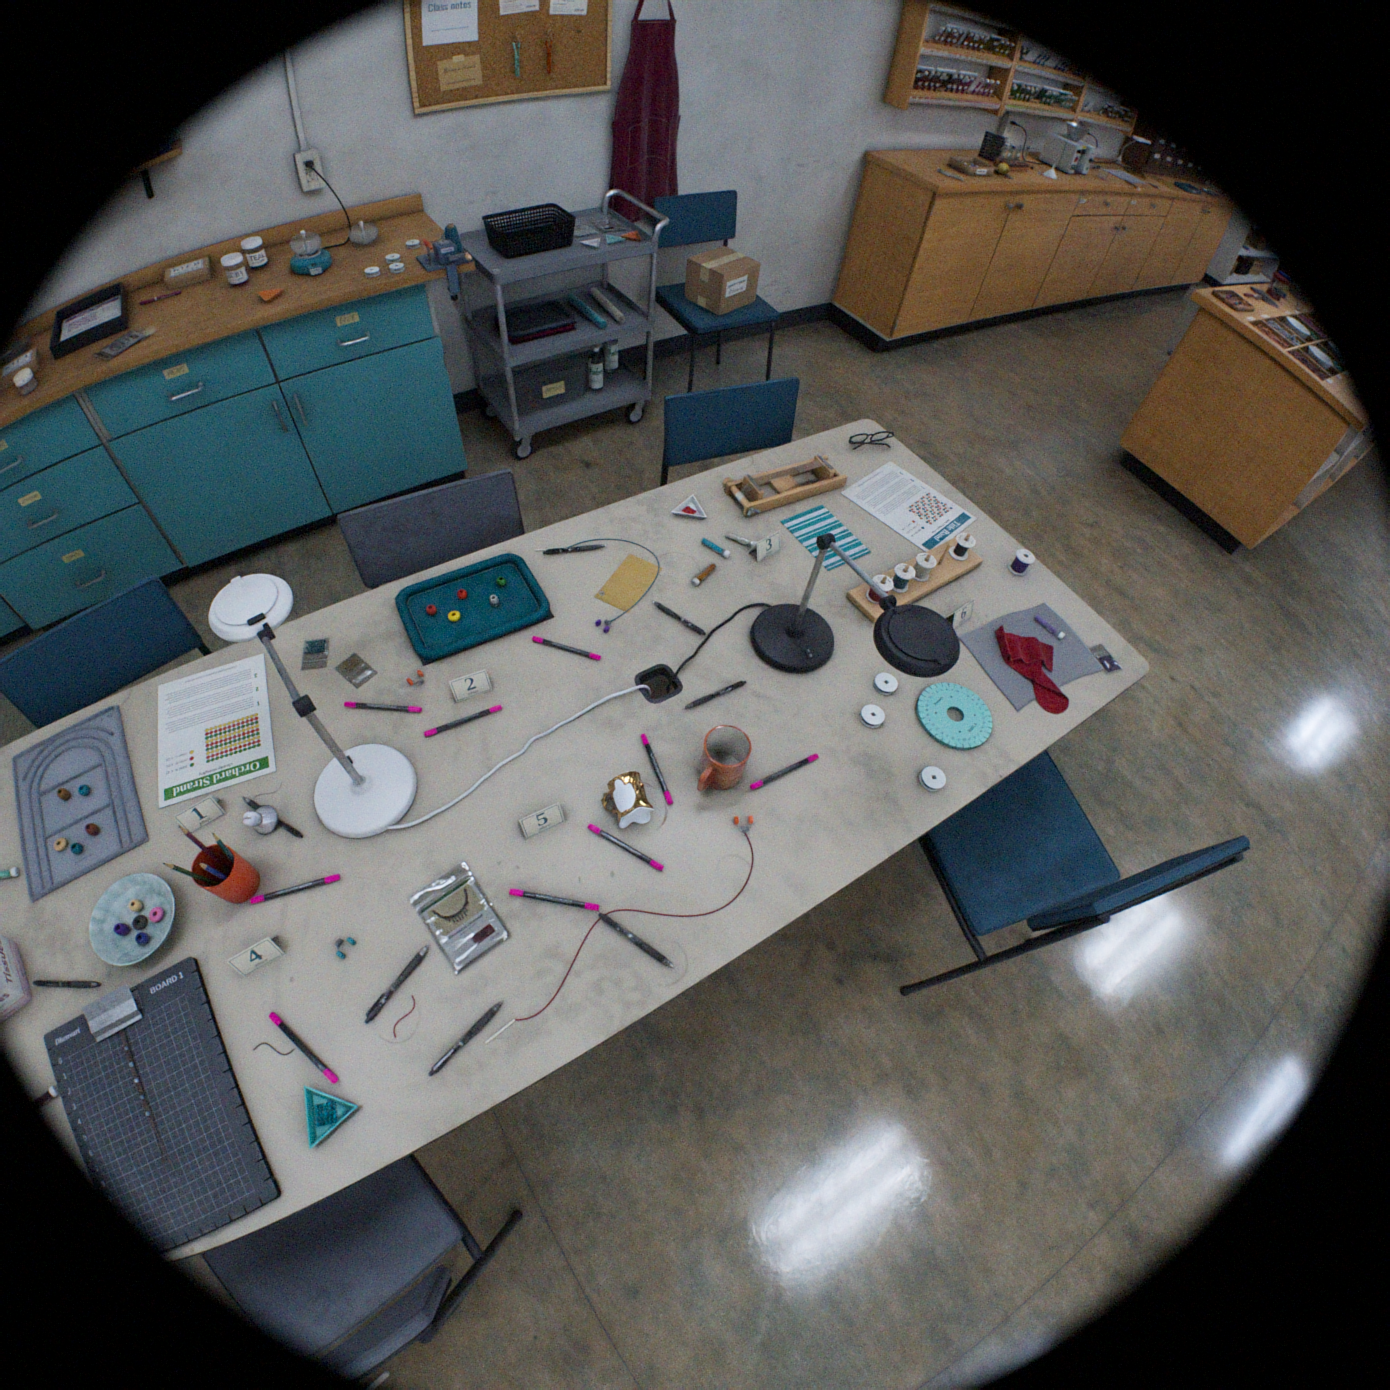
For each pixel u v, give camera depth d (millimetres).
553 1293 1271
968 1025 1636
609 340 2513
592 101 2175
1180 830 1980
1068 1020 1648
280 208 1933
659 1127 1476
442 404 2299
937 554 1493
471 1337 1204
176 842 1031
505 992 950
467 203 2252
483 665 1268
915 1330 1248
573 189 2409
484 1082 881
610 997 956
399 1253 950
